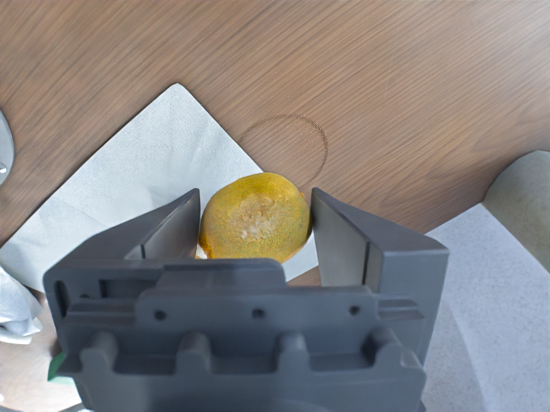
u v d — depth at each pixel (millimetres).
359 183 248
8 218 195
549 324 353
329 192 248
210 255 135
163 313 63
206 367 58
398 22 162
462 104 212
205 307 60
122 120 169
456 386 382
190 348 57
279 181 142
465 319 419
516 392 337
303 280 340
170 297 59
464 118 222
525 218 253
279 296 60
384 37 167
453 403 373
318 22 154
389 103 199
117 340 62
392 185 259
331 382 61
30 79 140
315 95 184
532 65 198
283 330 63
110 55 143
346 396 62
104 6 128
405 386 62
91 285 70
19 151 165
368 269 88
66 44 134
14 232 205
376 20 159
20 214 196
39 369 372
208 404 61
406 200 278
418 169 252
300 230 136
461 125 227
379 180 251
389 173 247
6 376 374
